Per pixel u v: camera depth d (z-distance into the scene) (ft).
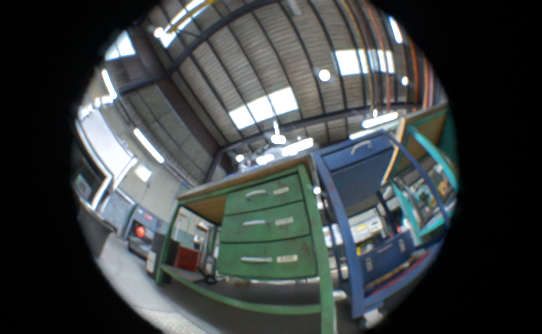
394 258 0.682
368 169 1.494
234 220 1.769
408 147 1.595
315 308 0.521
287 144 19.675
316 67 10.287
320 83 11.673
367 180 1.696
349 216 4.232
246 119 17.345
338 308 0.772
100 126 2.108
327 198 2.369
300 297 0.864
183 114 14.503
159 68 9.413
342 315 0.509
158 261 1.675
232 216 1.842
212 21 6.357
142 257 2.464
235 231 1.615
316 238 1.096
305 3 3.907
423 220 1.032
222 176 19.929
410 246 0.578
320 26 6.111
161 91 10.060
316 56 9.294
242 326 0.617
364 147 1.486
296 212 1.450
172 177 10.117
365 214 8.067
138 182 6.333
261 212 1.679
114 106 3.837
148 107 8.292
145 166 7.351
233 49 9.773
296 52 9.415
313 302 0.623
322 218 3.981
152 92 9.010
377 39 4.095
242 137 19.280
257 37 8.499
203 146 17.427
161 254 1.723
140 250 2.210
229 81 13.209
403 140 1.446
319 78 11.230
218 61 10.973
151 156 8.170
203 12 4.839
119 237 2.657
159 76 9.106
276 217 1.524
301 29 7.026
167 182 9.378
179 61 9.446
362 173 1.556
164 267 1.427
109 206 2.532
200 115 17.539
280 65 10.992
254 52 10.086
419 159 1.748
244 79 12.840
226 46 9.418
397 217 5.761
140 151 7.031
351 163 1.470
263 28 7.257
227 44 9.210
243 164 3.899
